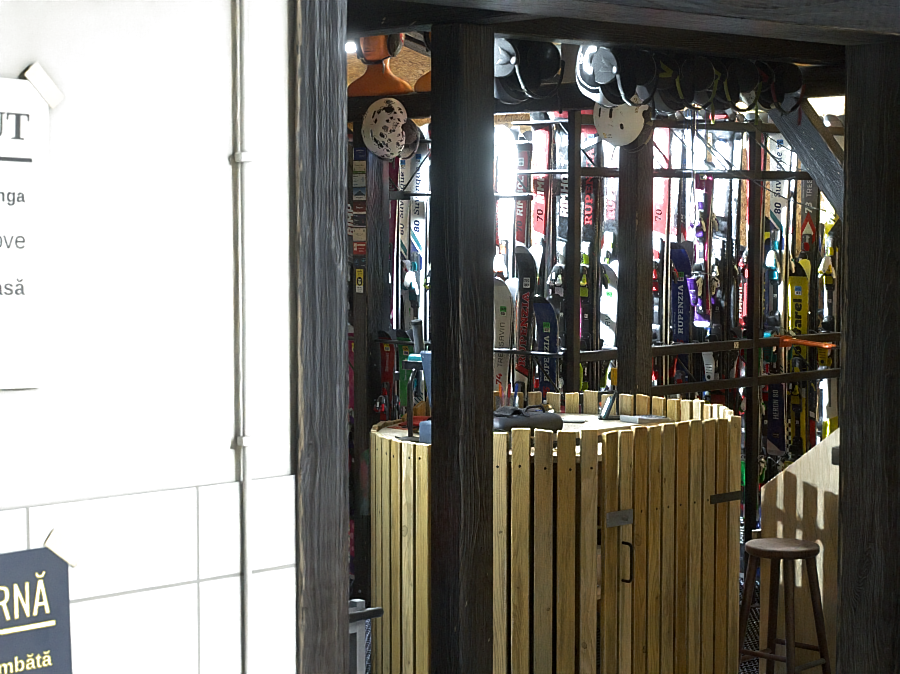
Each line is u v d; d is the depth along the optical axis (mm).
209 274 1937
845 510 2958
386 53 8153
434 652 3994
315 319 2019
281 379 2008
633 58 5814
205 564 1946
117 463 1873
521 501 5736
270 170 1983
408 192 8454
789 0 2551
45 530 1814
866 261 2905
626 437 5773
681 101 5833
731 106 6014
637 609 5852
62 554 1826
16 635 1796
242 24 1930
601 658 5770
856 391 2931
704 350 7965
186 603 1932
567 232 7404
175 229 1905
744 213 10328
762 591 6899
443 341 3923
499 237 8608
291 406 2019
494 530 5766
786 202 8415
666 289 7896
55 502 1827
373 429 6316
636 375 7106
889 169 2865
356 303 8336
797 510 6760
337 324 2040
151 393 1896
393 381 8274
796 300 8662
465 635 3937
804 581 6753
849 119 2916
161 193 1891
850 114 2914
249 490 1968
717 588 6118
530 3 2311
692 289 7688
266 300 1989
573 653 5759
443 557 3957
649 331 7143
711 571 6092
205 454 1946
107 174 1847
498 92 5454
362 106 8240
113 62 1844
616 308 7801
